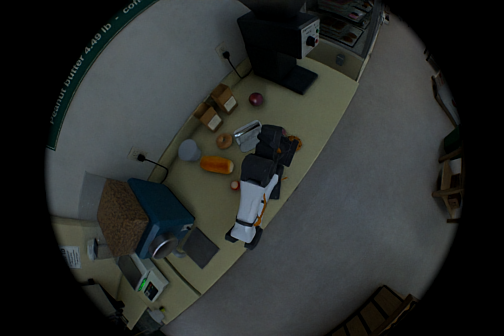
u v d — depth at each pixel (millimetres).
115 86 345
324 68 795
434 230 940
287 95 802
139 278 619
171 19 323
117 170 556
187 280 703
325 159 1559
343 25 826
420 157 1246
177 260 740
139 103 492
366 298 1065
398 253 1105
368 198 1372
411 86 1410
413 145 1305
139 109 510
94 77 234
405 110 1403
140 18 218
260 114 809
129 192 497
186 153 857
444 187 884
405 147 1340
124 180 623
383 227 1254
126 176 626
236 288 1453
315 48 1144
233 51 707
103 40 160
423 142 1254
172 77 549
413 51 1446
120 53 270
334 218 1420
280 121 778
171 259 748
